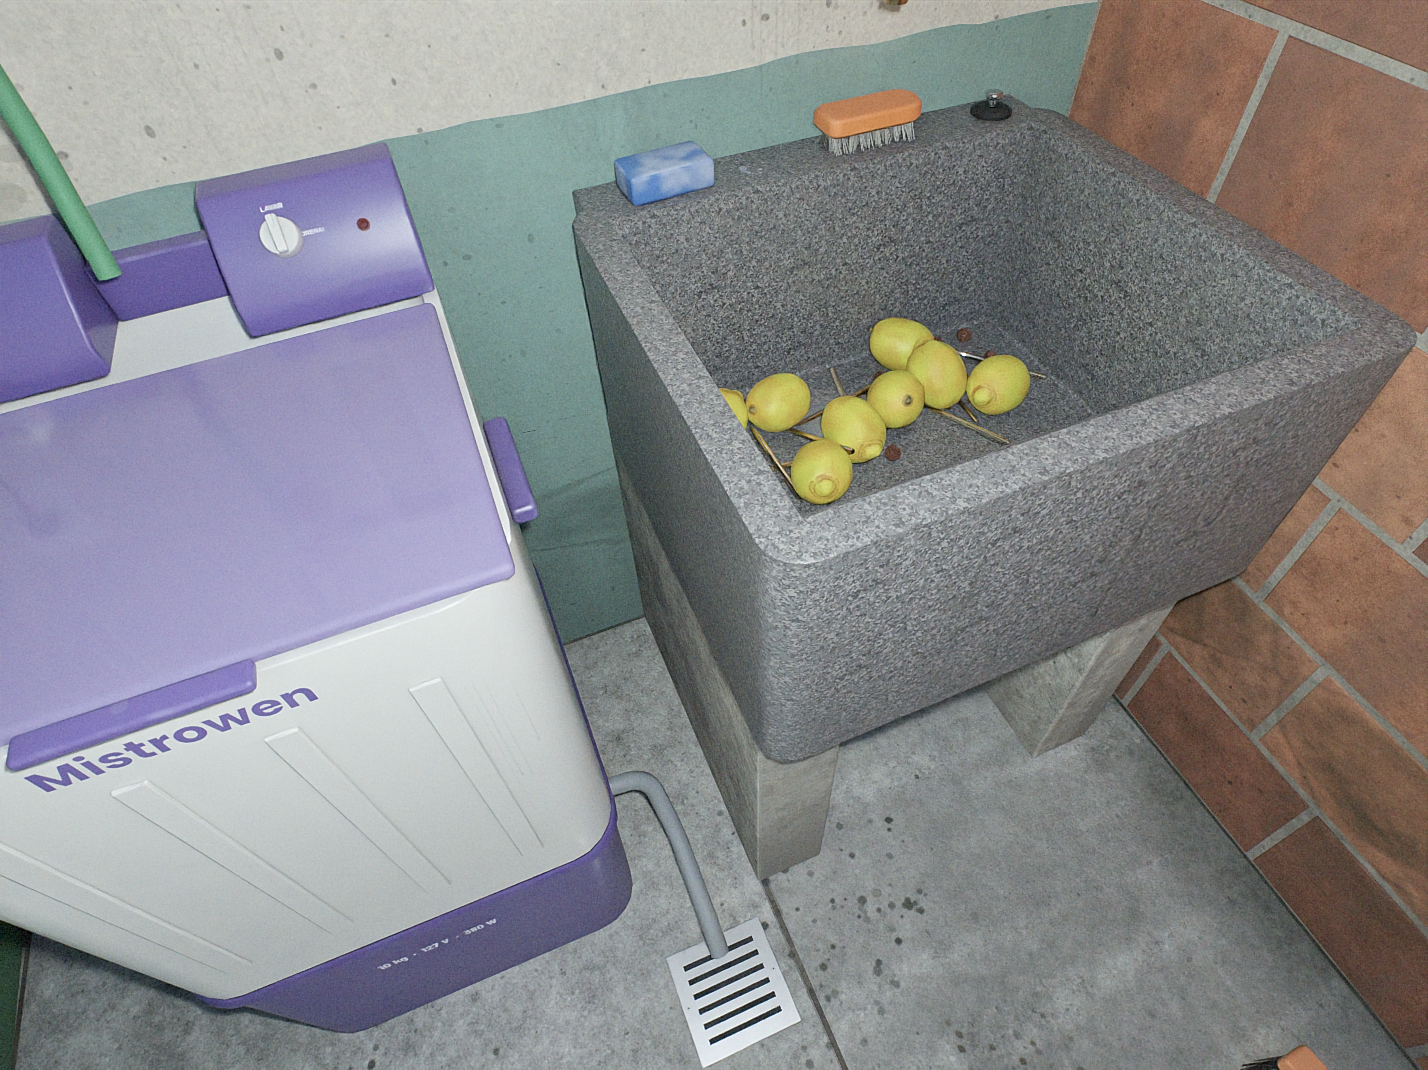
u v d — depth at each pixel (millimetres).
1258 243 789
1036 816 1283
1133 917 1179
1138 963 1139
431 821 717
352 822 660
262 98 735
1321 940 1132
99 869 578
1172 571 831
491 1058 1095
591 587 1443
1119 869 1224
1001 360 1020
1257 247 784
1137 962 1140
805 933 1184
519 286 972
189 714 501
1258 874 1215
